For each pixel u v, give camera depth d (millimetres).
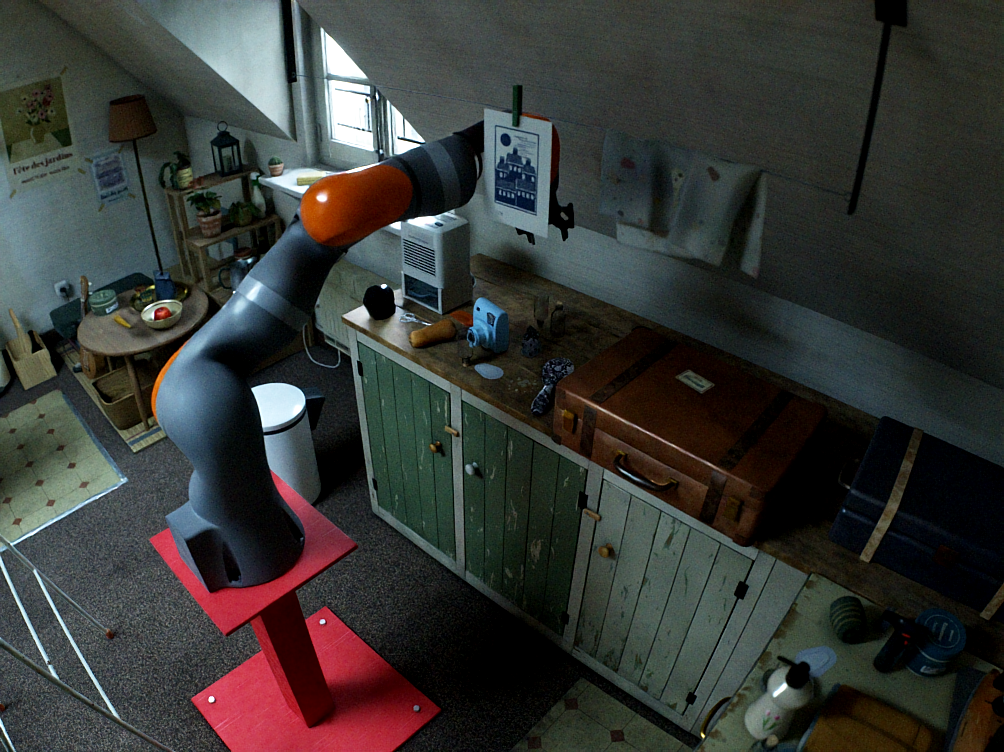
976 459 1187
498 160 1175
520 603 1996
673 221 997
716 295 1761
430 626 2023
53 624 1911
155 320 2637
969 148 763
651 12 920
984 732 749
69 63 2874
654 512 1436
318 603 2083
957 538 1019
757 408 1344
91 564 2147
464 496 1947
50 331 3364
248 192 3224
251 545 1221
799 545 1219
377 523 2390
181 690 1771
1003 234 864
